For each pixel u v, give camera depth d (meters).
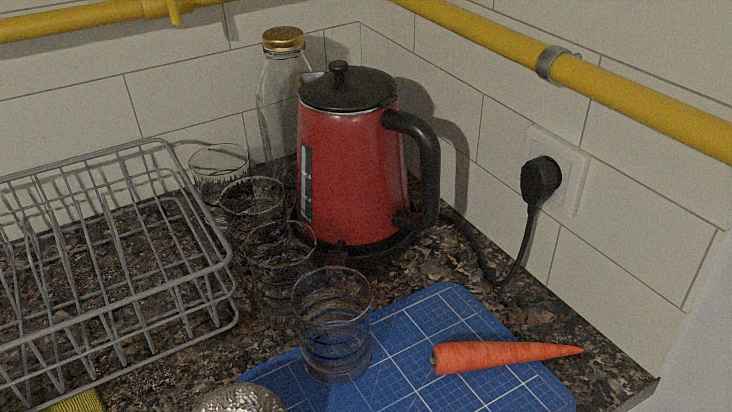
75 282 0.725
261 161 0.938
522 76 0.614
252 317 0.670
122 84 0.760
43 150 0.753
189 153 0.863
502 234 0.742
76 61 0.717
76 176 0.793
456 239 0.773
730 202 0.456
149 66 0.766
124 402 0.583
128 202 0.854
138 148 0.818
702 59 0.438
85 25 0.662
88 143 0.778
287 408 0.569
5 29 0.624
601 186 0.568
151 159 0.837
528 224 0.646
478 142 0.722
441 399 0.572
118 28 0.722
